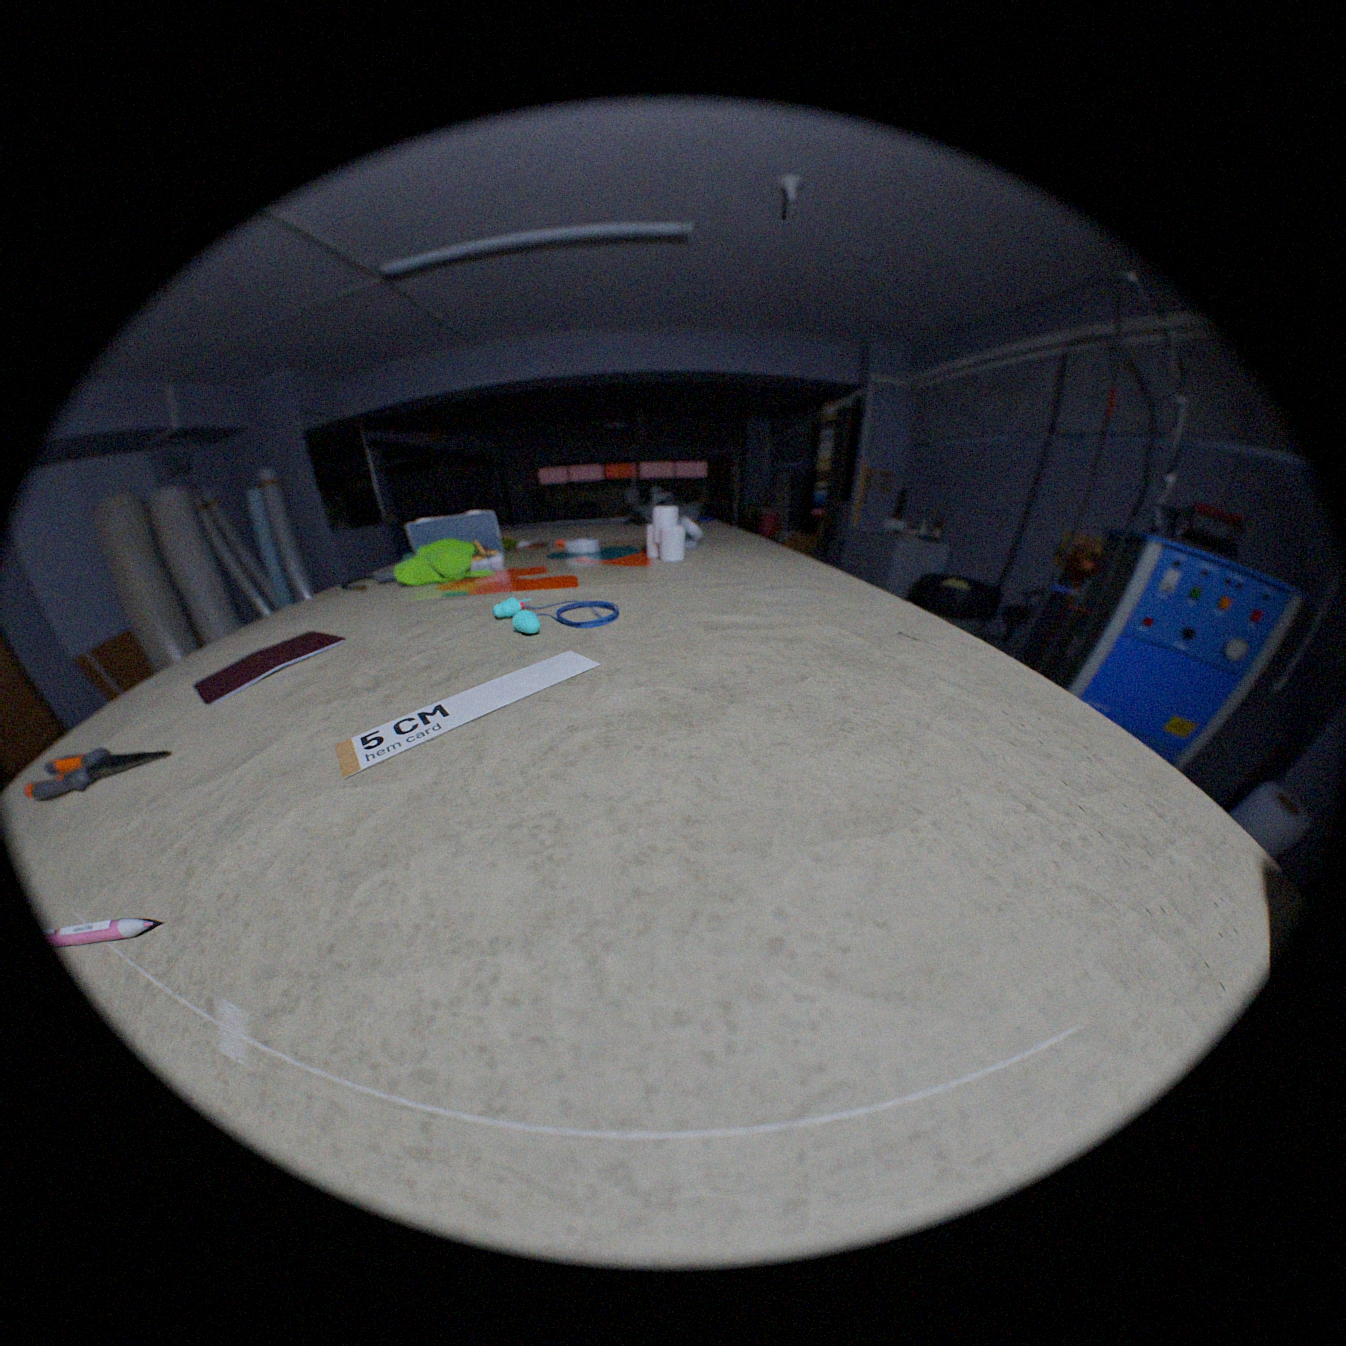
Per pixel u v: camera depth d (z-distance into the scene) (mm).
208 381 923
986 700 255
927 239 593
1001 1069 56
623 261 971
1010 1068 55
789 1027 86
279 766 195
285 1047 58
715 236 792
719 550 917
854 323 1455
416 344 1471
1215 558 388
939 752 204
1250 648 382
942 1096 54
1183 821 120
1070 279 491
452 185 357
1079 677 750
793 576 637
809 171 375
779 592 535
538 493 7706
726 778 196
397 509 6804
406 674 318
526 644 372
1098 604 713
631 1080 72
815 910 125
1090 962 78
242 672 326
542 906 129
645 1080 72
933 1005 84
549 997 97
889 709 250
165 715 247
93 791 134
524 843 158
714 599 501
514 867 146
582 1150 50
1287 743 365
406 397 1830
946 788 177
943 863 137
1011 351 992
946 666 310
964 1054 65
